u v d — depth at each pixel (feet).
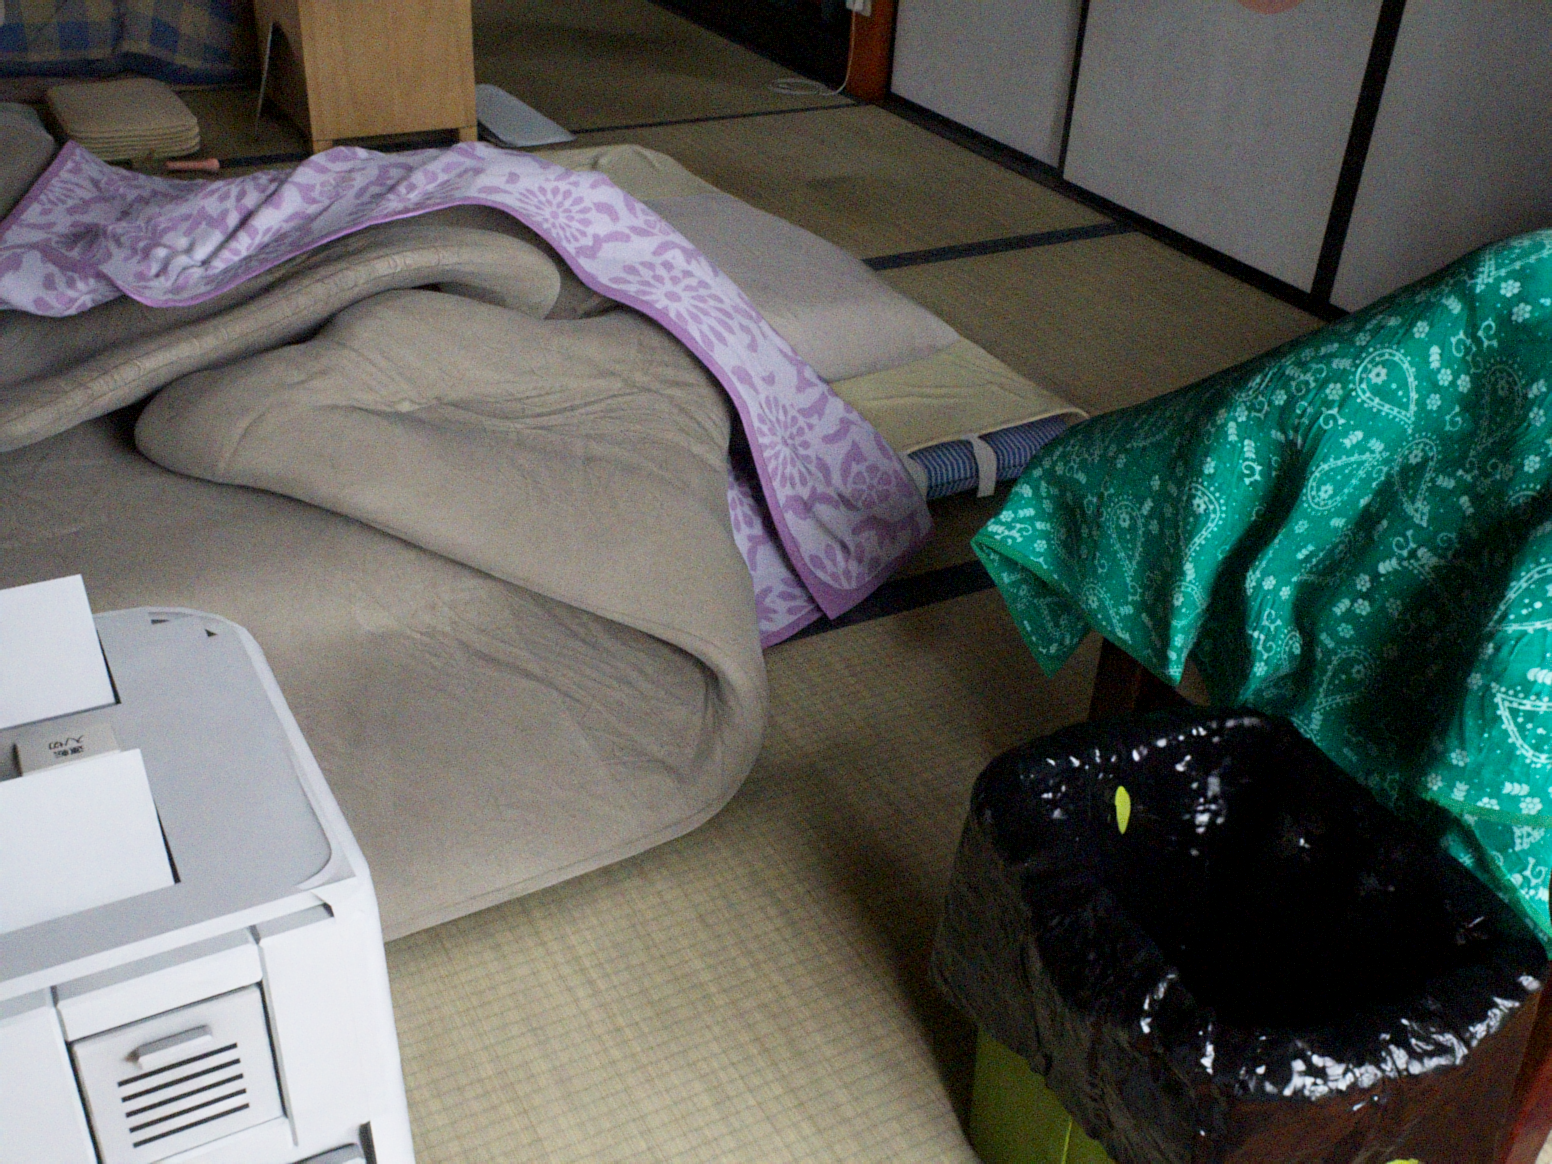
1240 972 3.410
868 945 4.323
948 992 3.477
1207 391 3.491
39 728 1.635
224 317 5.292
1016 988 3.187
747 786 4.890
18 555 4.789
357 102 10.019
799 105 11.895
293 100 10.238
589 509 4.879
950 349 7.209
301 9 9.578
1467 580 3.050
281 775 1.569
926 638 5.659
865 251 9.163
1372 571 3.174
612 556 4.792
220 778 1.563
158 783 1.554
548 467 5.013
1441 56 7.617
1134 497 3.638
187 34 11.682
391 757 4.489
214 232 5.578
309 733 4.541
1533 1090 3.424
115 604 4.646
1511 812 2.807
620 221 5.758
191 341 5.157
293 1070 1.476
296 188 5.651
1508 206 7.475
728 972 4.211
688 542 4.875
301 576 4.870
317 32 9.690
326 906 1.437
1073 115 10.090
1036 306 8.536
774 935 4.339
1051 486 3.954
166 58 11.501
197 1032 1.391
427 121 10.299
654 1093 3.854
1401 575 3.139
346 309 5.299
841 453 5.892
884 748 5.090
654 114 11.484
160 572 4.773
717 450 5.399
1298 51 8.378
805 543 5.717
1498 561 2.946
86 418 5.158
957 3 11.081
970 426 6.549
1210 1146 2.654
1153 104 9.429
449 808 4.361
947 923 3.412
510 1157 3.674
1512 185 7.432
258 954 1.402
